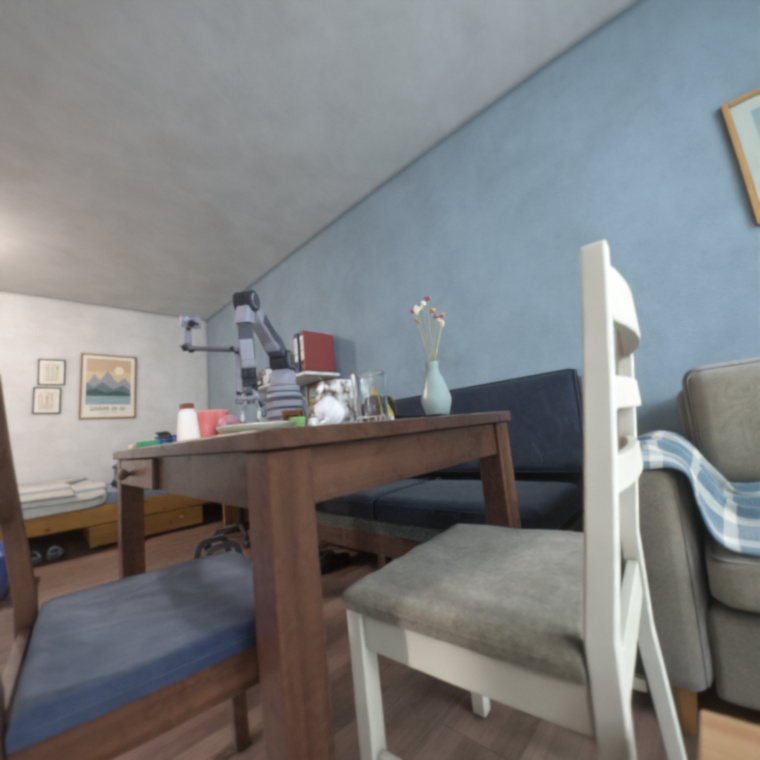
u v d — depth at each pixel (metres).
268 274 3.623
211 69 1.564
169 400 4.297
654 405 1.375
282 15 1.383
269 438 0.443
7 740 0.317
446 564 0.635
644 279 1.411
